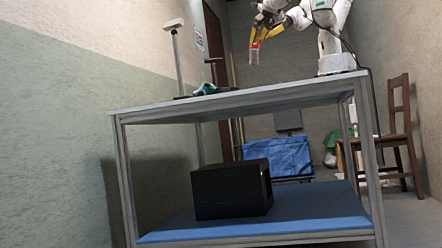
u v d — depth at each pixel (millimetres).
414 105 2803
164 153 2458
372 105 4438
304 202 1921
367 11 3987
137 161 2053
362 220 1447
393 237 1943
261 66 5798
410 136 2675
